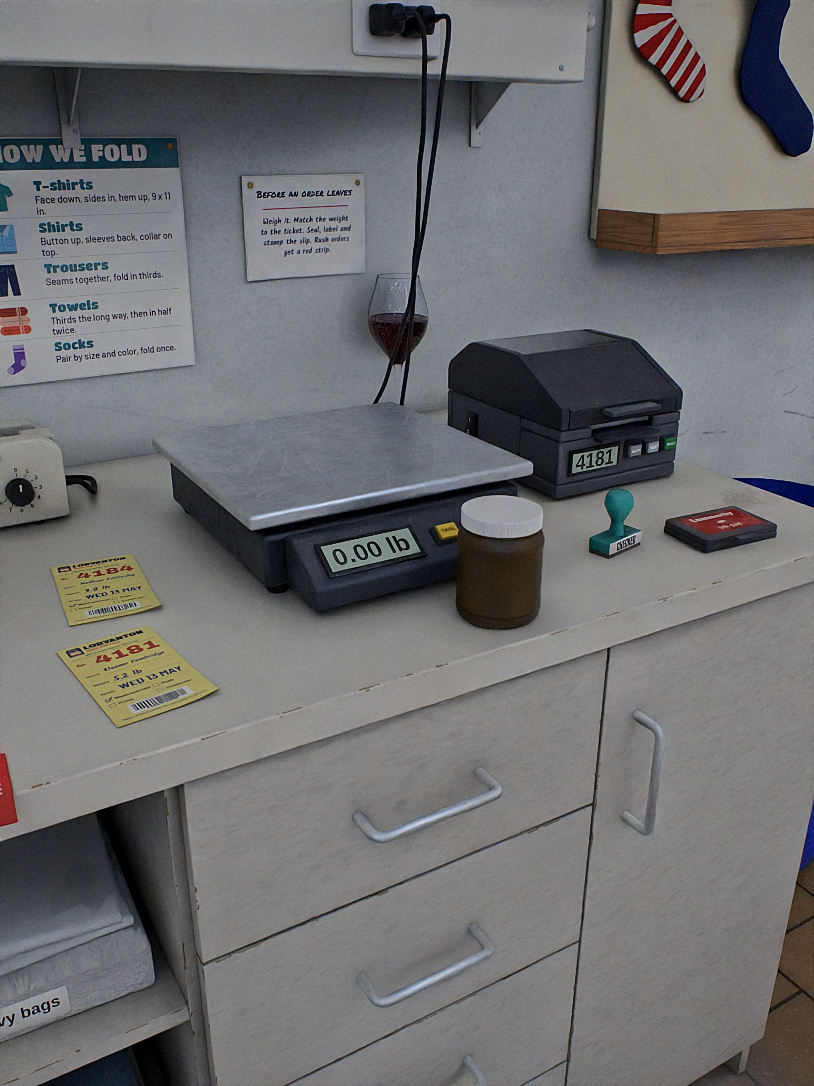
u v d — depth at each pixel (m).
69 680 0.791
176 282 1.305
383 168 1.407
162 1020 0.830
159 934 0.899
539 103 1.502
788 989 1.600
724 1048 1.353
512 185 1.527
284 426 1.164
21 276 1.204
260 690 0.777
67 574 0.983
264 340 1.403
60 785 0.668
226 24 0.986
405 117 1.397
